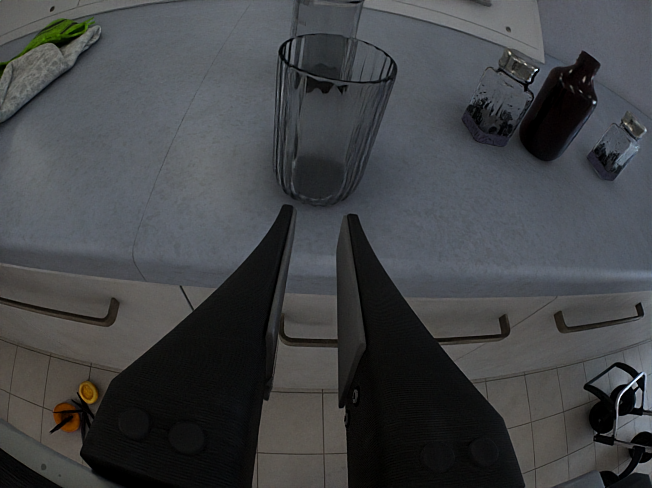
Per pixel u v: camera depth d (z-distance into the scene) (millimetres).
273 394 957
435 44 457
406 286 227
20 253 180
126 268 199
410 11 519
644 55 556
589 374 1120
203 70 313
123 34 367
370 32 435
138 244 192
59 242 181
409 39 446
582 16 533
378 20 479
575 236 264
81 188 207
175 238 199
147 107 268
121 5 438
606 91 661
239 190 227
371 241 221
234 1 465
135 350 543
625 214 311
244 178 234
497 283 232
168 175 226
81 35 321
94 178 214
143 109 266
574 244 257
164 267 198
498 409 1011
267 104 288
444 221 241
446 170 275
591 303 408
